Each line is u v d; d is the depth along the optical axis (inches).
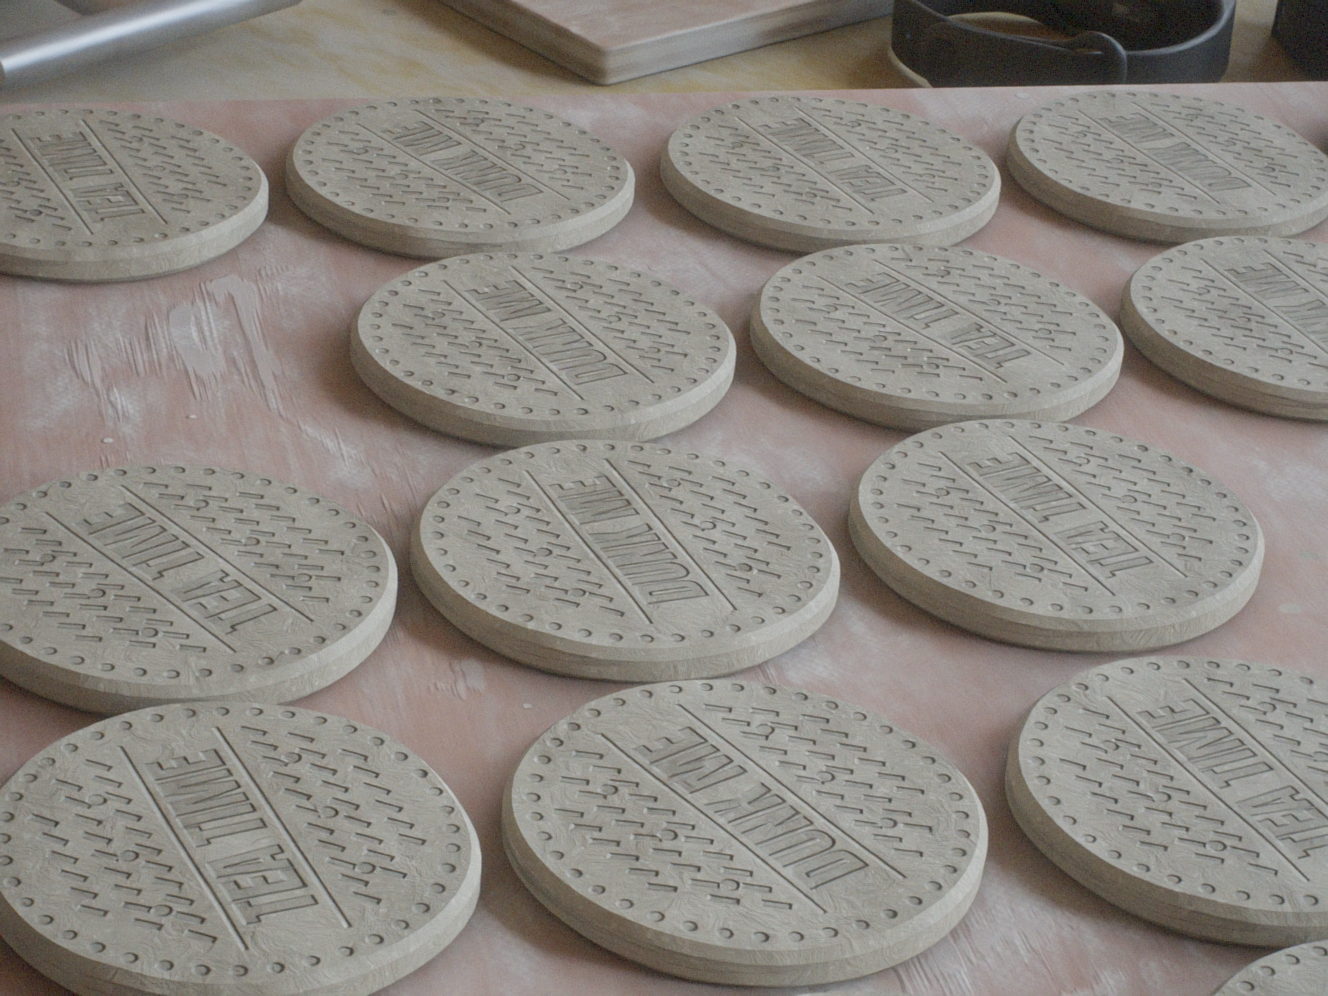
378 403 20.63
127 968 15.16
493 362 20.71
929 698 18.16
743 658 18.15
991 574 18.92
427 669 18.01
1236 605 19.08
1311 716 17.85
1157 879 16.44
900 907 16.04
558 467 19.63
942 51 27.58
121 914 15.52
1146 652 18.77
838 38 28.81
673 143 24.00
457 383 20.44
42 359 20.78
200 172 22.90
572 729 17.18
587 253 22.78
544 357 20.82
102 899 15.62
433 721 17.57
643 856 16.25
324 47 27.68
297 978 15.21
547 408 20.26
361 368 20.77
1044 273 23.10
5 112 24.07
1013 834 17.09
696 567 18.73
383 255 22.50
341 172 23.07
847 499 20.05
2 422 20.03
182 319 21.42
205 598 18.00
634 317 21.47
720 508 19.33
